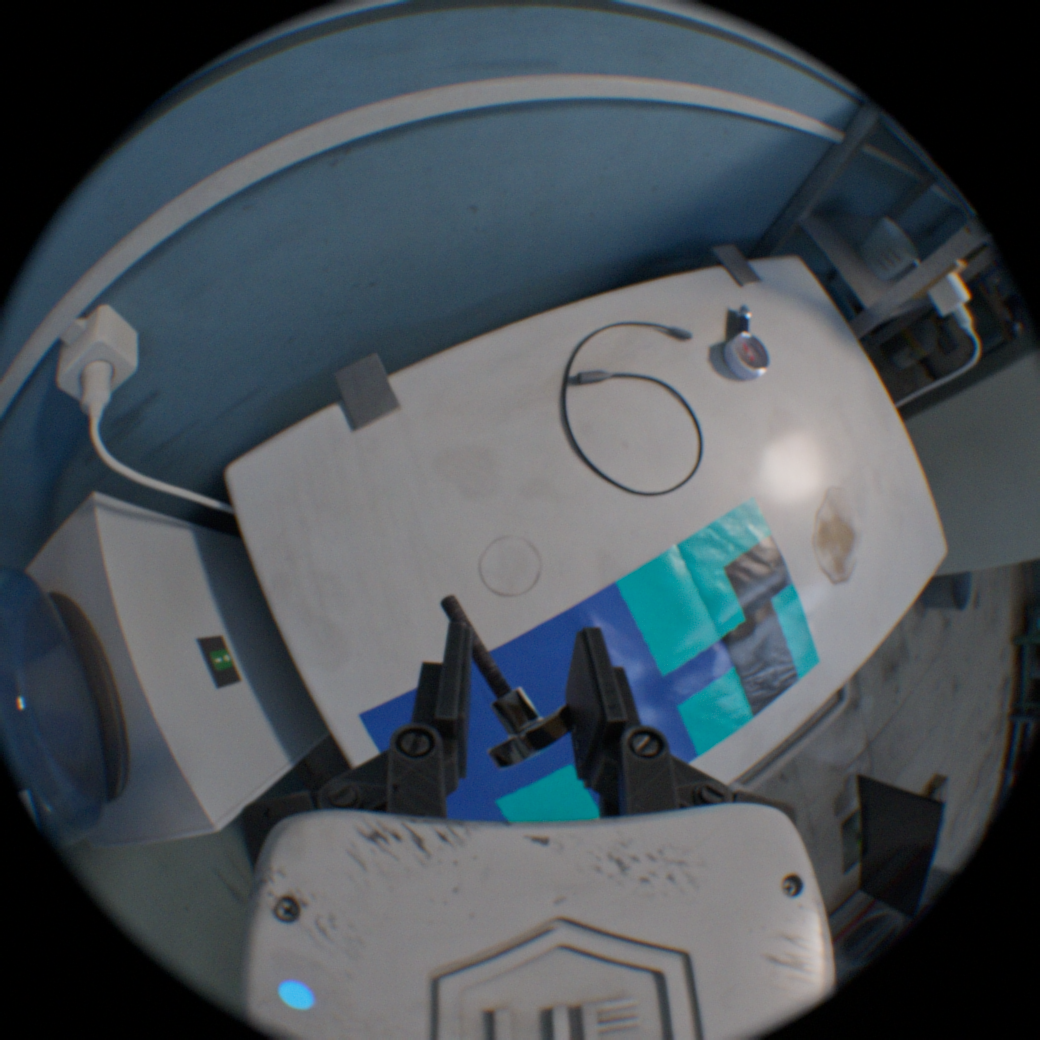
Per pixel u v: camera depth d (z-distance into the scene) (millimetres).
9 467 222
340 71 150
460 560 428
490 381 456
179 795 255
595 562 438
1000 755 1367
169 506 576
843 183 460
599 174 384
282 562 413
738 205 515
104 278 177
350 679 403
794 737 1281
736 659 433
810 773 1265
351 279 399
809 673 440
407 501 432
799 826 1228
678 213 507
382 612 415
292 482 425
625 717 101
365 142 236
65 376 198
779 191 485
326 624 409
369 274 406
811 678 440
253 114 149
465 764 108
